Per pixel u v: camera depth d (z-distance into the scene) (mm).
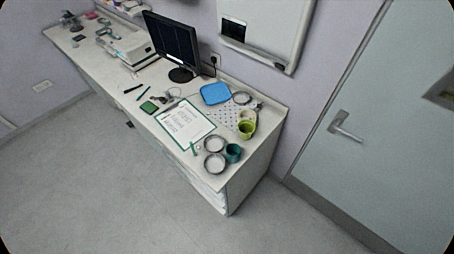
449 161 685
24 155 2018
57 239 1533
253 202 1672
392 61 621
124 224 1590
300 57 833
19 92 1972
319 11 670
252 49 889
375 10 566
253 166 1175
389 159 853
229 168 929
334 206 1398
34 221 1618
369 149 893
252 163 1106
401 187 902
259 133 1047
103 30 1805
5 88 1867
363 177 1029
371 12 575
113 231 1560
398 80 642
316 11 676
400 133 748
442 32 498
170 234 1538
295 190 1659
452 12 452
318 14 678
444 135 647
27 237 1541
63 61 2127
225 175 908
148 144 2061
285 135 1261
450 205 781
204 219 1600
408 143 751
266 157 1363
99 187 1787
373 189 1033
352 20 621
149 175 1848
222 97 1218
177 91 1266
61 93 2277
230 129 1066
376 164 918
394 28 566
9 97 1928
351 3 594
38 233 1560
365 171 993
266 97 1132
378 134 815
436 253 992
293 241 1485
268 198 1689
